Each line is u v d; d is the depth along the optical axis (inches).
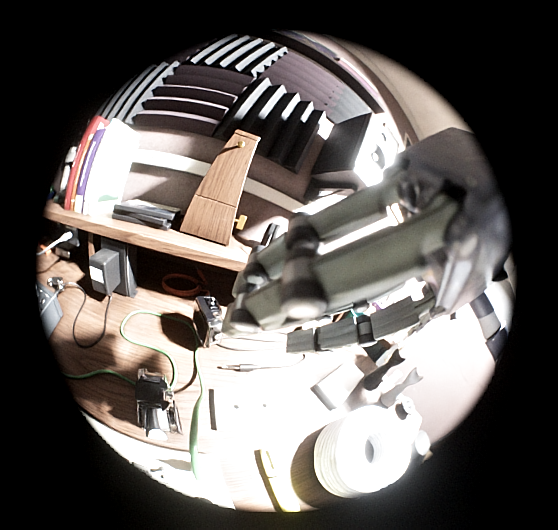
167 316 8.52
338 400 6.89
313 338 4.00
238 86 6.99
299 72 6.72
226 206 9.57
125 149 4.47
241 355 9.06
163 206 10.11
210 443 2.82
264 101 9.38
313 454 3.23
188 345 7.68
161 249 7.18
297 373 9.23
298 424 5.23
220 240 10.50
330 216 2.09
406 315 2.38
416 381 5.72
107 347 3.54
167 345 6.74
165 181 11.54
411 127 16.14
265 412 5.38
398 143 17.84
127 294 7.33
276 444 3.75
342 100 10.53
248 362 8.73
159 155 9.00
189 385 5.32
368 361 12.83
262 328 2.57
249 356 9.27
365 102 11.30
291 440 4.12
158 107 5.14
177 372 5.60
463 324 14.57
